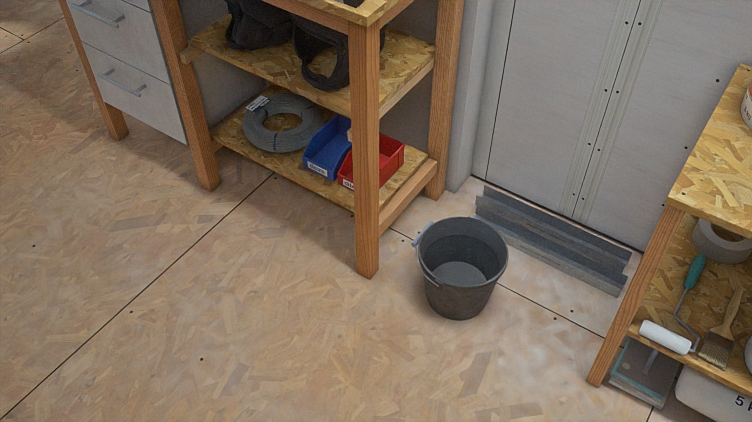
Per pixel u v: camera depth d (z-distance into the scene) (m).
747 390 1.381
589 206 1.948
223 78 1.993
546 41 1.691
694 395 1.581
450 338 1.758
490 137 2.002
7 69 2.507
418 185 1.907
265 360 1.713
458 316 1.770
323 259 1.927
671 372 1.666
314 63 1.673
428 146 1.940
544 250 1.951
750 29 1.397
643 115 1.665
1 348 1.733
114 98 2.064
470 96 1.842
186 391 1.656
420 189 1.934
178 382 1.672
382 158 1.931
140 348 1.735
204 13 1.816
